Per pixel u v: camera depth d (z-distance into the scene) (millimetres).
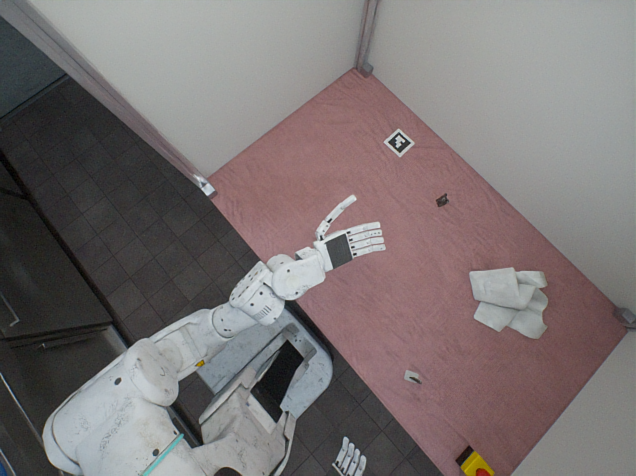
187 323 633
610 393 795
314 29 797
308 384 1264
